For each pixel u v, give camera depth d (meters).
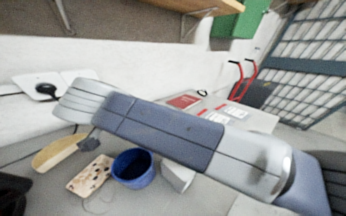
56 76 0.294
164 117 0.095
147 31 0.414
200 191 0.244
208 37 0.645
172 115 0.094
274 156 0.071
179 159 0.085
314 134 1.504
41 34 0.266
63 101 0.116
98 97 0.122
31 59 0.278
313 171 0.092
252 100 1.393
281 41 1.337
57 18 0.268
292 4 1.118
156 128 0.094
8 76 0.270
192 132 0.087
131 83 0.494
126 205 0.219
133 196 0.233
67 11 0.271
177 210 0.215
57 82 0.302
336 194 0.083
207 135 0.084
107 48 0.365
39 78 0.276
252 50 1.206
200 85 0.906
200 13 0.448
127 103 0.105
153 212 0.211
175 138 0.089
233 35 0.562
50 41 0.281
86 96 0.117
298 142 1.364
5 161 0.292
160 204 0.222
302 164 0.093
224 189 0.249
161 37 0.463
